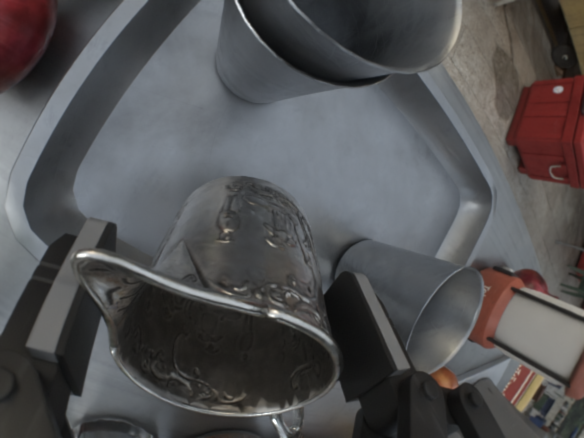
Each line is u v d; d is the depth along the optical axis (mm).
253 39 71
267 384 91
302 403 78
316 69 73
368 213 206
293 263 73
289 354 97
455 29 66
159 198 147
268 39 69
